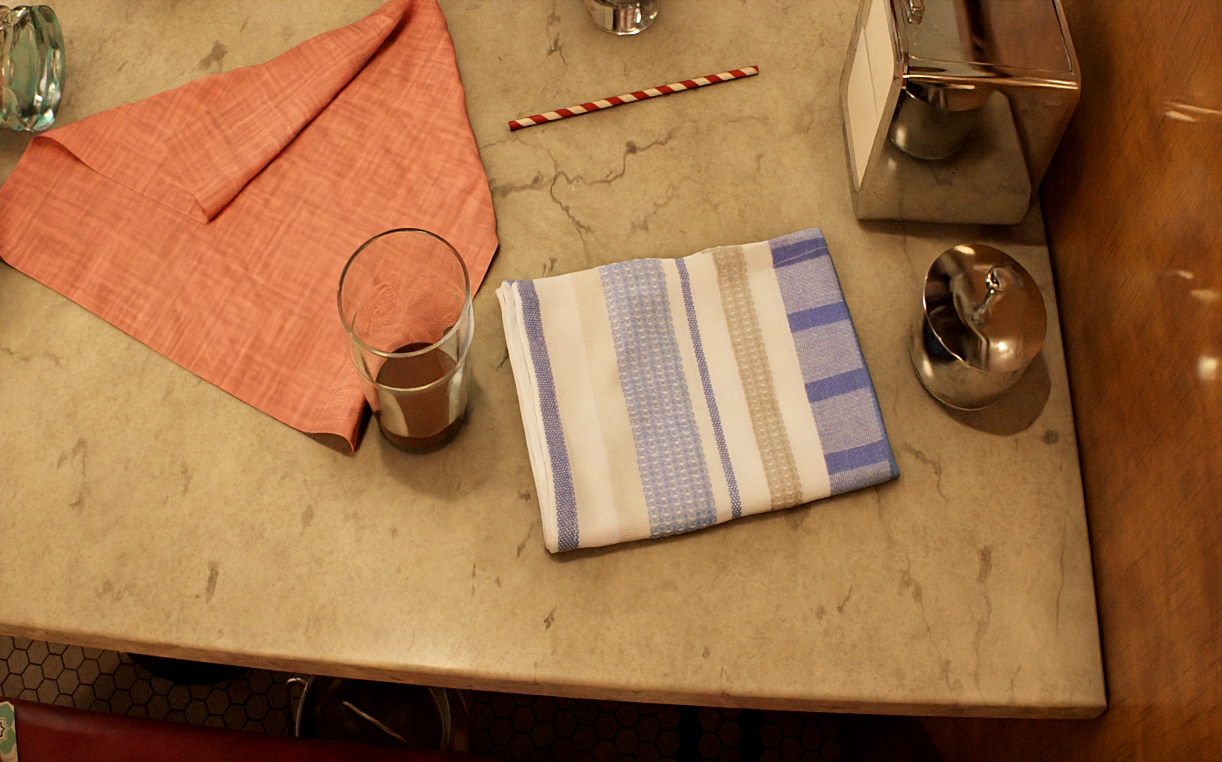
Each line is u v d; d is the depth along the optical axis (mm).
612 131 869
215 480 732
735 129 875
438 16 895
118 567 703
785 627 708
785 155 867
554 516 707
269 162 841
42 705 950
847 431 751
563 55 900
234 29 900
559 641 698
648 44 909
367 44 874
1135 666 664
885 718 1229
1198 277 616
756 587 719
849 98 870
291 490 732
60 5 908
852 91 860
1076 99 730
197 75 877
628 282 787
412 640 694
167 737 940
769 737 1434
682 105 883
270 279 797
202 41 893
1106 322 740
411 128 859
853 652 703
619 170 853
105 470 731
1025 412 782
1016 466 763
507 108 874
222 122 853
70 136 828
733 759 1420
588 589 714
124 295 787
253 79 865
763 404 759
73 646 1435
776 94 893
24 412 745
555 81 888
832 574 725
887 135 761
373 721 1143
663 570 721
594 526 713
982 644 708
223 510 723
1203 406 604
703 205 843
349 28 892
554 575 716
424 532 724
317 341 778
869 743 1287
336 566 712
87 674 1420
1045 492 756
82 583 696
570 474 722
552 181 846
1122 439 707
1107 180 746
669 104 883
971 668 701
